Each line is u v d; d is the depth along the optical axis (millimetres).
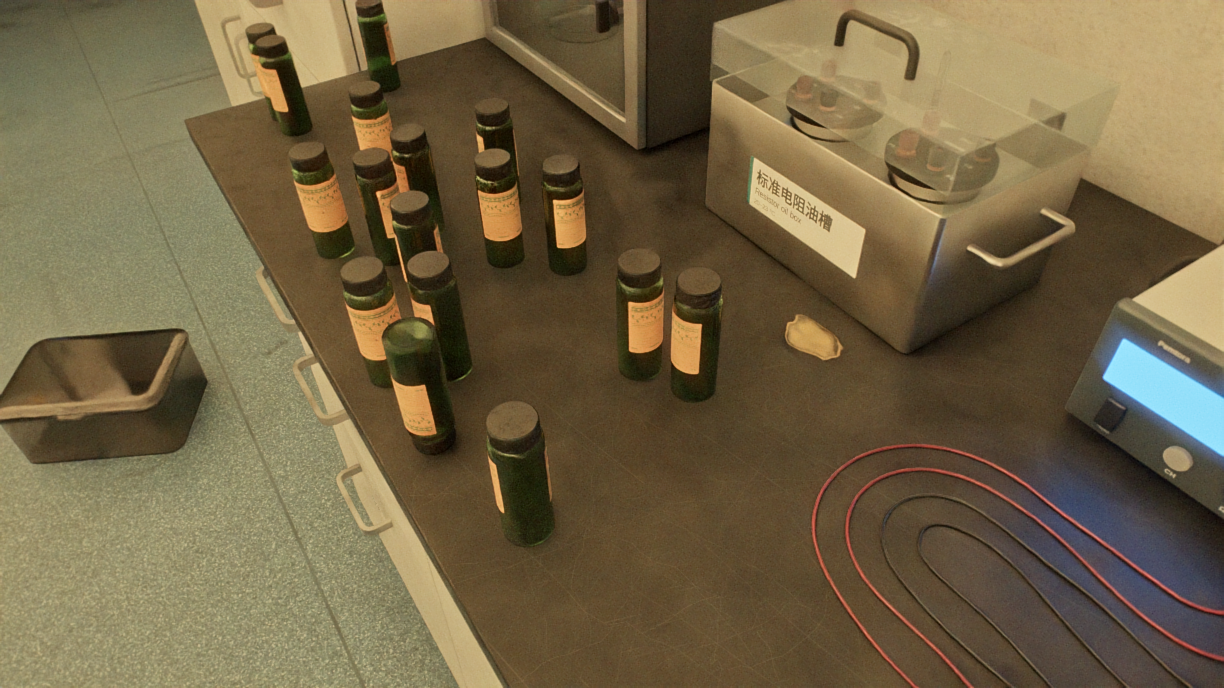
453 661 1113
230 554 1474
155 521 1531
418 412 551
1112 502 539
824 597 496
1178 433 517
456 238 771
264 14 1363
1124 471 557
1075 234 749
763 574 508
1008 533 523
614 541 528
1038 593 493
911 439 582
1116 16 736
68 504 1564
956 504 542
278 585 1427
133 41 3121
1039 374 624
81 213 2283
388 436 598
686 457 576
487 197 687
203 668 1322
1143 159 764
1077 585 495
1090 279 703
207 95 2780
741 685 459
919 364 635
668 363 644
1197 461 514
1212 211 731
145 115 2689
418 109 957
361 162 680
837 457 572
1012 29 823
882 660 467
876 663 466
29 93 2828
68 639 1365
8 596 1426
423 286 574
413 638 1349
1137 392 530
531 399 620
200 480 1597
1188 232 747
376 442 594
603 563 517
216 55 2092
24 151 2540
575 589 504
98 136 2596
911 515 536
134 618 1389
